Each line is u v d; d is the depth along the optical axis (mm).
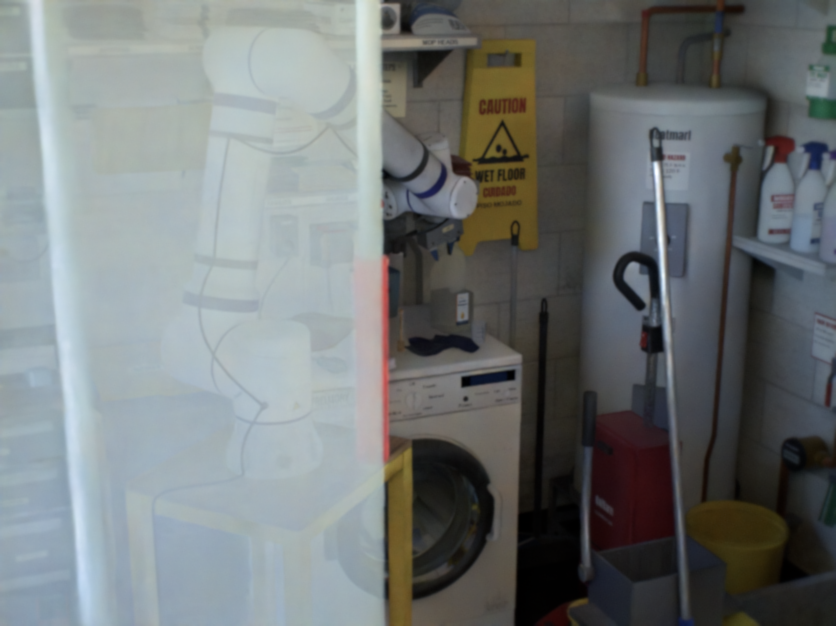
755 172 3267
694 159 3154
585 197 3625
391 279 3264
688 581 2550
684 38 3615
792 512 3487
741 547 3142
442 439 2984
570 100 3518
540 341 3290
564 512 3863
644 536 2984
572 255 3660
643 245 3227
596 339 3428
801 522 3450
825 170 3214
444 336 3101
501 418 3027
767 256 3103
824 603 3132
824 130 3201
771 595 3053
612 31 3513
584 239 3487
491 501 3028
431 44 2981
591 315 3437
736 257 3282
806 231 3056
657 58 3596
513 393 3014
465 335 3153
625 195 3244
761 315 3529
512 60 3412
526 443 3775
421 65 3275
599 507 3087
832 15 3128
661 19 3567
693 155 3151
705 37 3433
